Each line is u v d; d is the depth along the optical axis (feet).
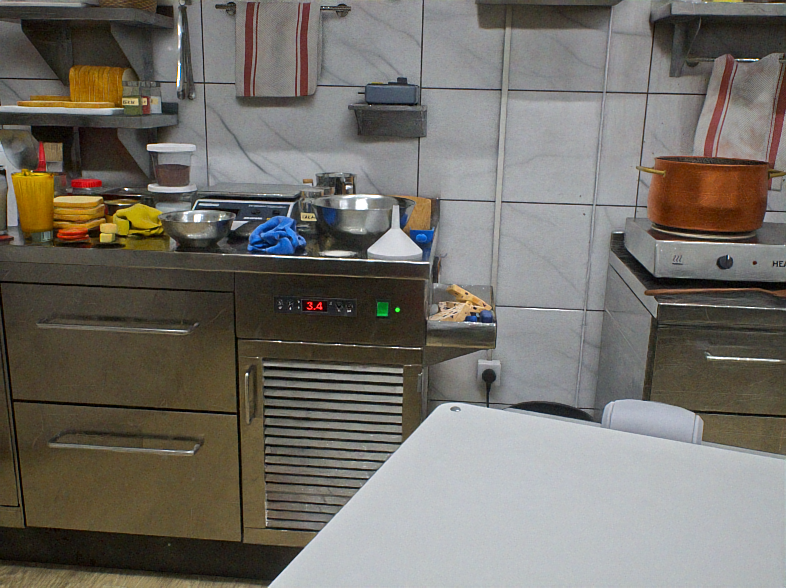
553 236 7.148
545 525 2.021
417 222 6.504
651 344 5.446
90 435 6.071
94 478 6.164
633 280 6.016
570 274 7.222
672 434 2.566
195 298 5.705
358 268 5.427
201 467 6.052
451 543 1.930
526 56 6.775
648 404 2.669
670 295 5.426
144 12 6.333
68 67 7.150
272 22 6.711
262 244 5.616
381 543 1.923
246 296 5.665
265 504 6.096
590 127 6.876
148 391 5.929
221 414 5.926
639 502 2.147
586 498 2.162
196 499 6.128
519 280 7.280
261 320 5.701
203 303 5.709
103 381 5.943
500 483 2.233
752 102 6.390
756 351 5.318
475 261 7.272
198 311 5.729
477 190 7.106
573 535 1.978
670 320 5.255
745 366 5.351
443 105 6.945
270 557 6.419
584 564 1.857
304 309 5.627
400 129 7.019
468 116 6.949
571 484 2.237
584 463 2.367
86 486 6.189
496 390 7.575
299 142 7.143
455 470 2.304
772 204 6.899
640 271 6.153
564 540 1.955
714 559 1.890
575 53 6.732
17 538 6.599
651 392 5.460
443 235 7.238
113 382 5.937
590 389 7.485
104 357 5.891
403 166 7.112
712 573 1.834
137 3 6.344
